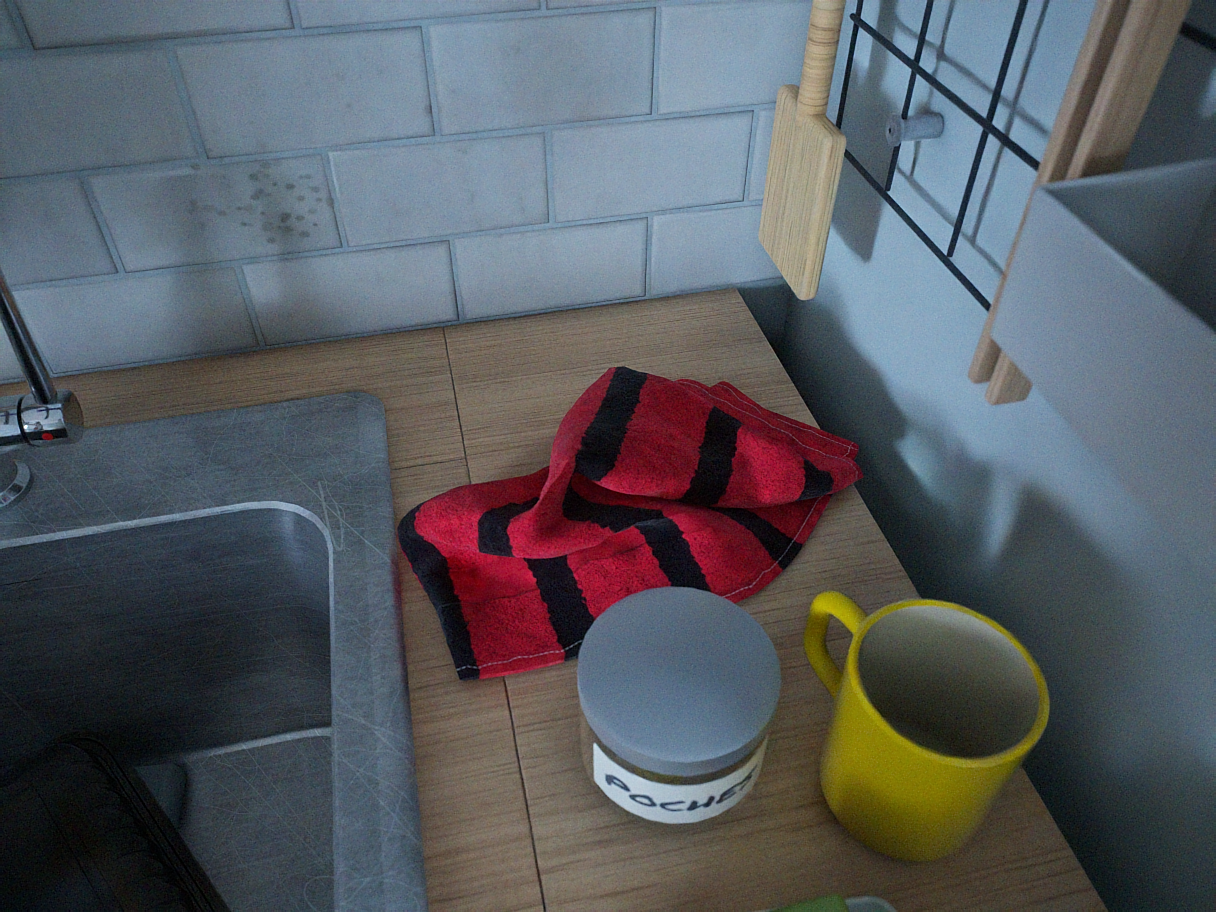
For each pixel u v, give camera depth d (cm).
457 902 40.9
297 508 58.1
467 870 41.9
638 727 39.3
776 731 46.9
